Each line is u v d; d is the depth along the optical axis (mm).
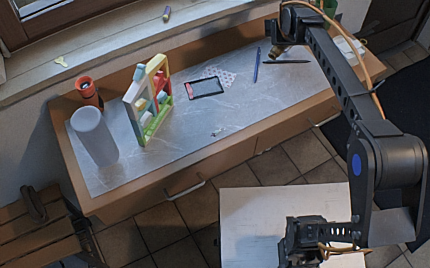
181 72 934
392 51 2087
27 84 767
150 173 777
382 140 358
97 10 852
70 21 835
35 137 990
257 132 827
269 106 863
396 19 1832
